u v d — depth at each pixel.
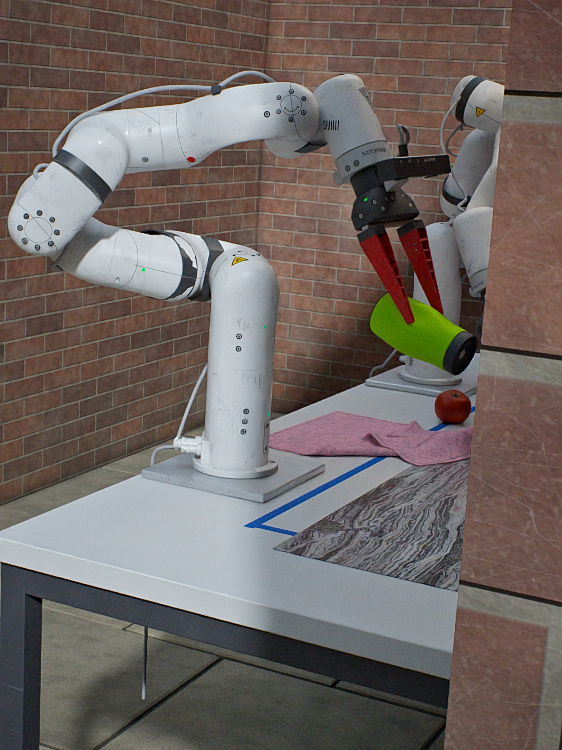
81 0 4.287
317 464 1.931
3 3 3.940
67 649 3.200
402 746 2.817
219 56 5.146
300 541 1.620
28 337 4.294
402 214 1.720
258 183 5.601
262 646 1.435
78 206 1.667
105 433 4.799
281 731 2.852
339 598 1.443
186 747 2.757
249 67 5.379
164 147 1.704
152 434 5.105
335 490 1.848
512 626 0.360
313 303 5.594
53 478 4.541
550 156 0.334
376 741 2.832
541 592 0.354
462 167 2.450
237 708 2.948
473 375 2.657
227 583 1.468
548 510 0.349
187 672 3.112
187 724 2.859
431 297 1.742
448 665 1.322
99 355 4.688
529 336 0.344
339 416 2.282
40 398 4.403
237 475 1.832
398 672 1.361
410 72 5.229
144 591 1.485
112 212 4.630
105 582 1.509
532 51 0.331
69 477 4.629
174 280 1.784
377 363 5.503
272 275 1.801
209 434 1.856
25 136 4.127
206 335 5.382
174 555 1.548
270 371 1.845
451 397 2.264
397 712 2.974
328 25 5.356
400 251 5.374
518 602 0.358
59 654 3.169
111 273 1.775
